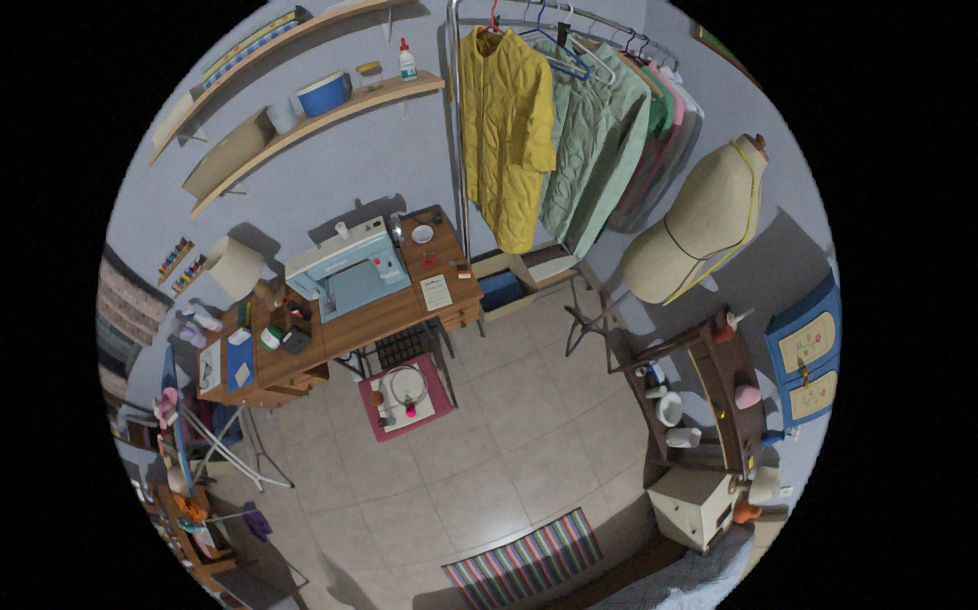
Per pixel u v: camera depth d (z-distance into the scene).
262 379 0.707
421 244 0.880
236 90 0.226
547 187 0.896
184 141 0.204
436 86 0.419
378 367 1.482
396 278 0.812
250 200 0.571
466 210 0.774
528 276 1.415
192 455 1.054
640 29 0.287
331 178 0.690
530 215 0.578
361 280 0.831
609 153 0.509
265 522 1.030
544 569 0.966
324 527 1.083
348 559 1.000
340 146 0.604
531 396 1.386
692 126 0.369
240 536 0.916
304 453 1.273
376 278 0.830
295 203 0.695
